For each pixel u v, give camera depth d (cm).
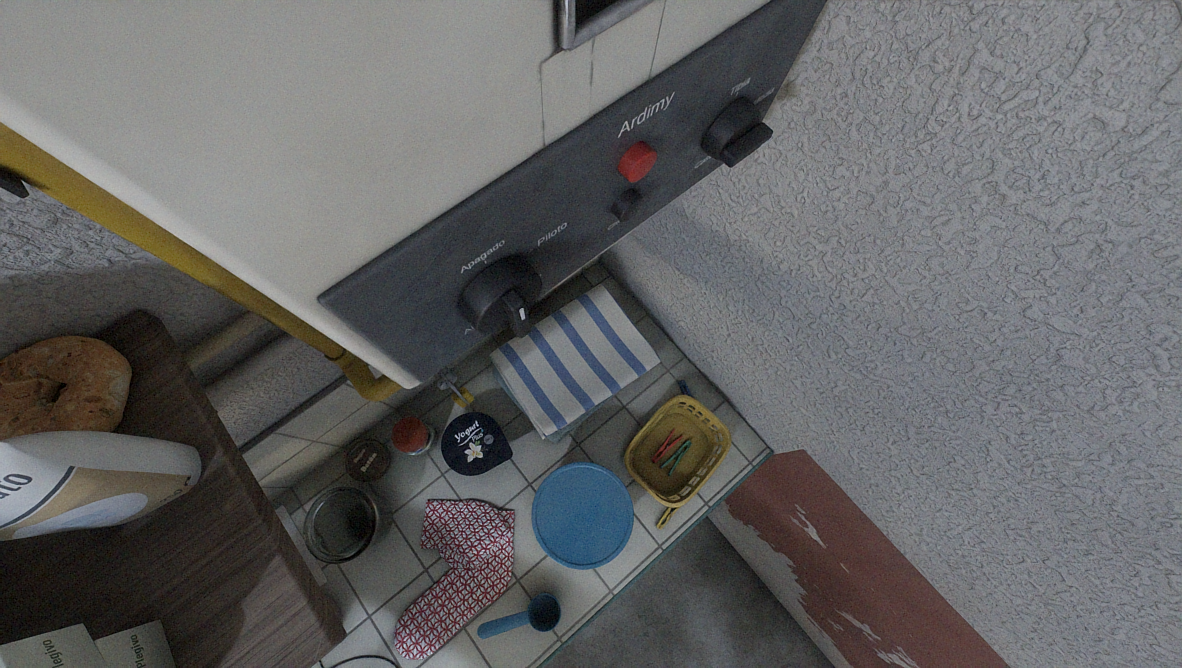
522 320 25.1
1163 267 27.3
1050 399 37.4
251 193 12.8
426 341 26.1
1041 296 33.2
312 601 30.8
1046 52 25.6
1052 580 49.8
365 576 77.9
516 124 17.7
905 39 30.3
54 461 23.7
